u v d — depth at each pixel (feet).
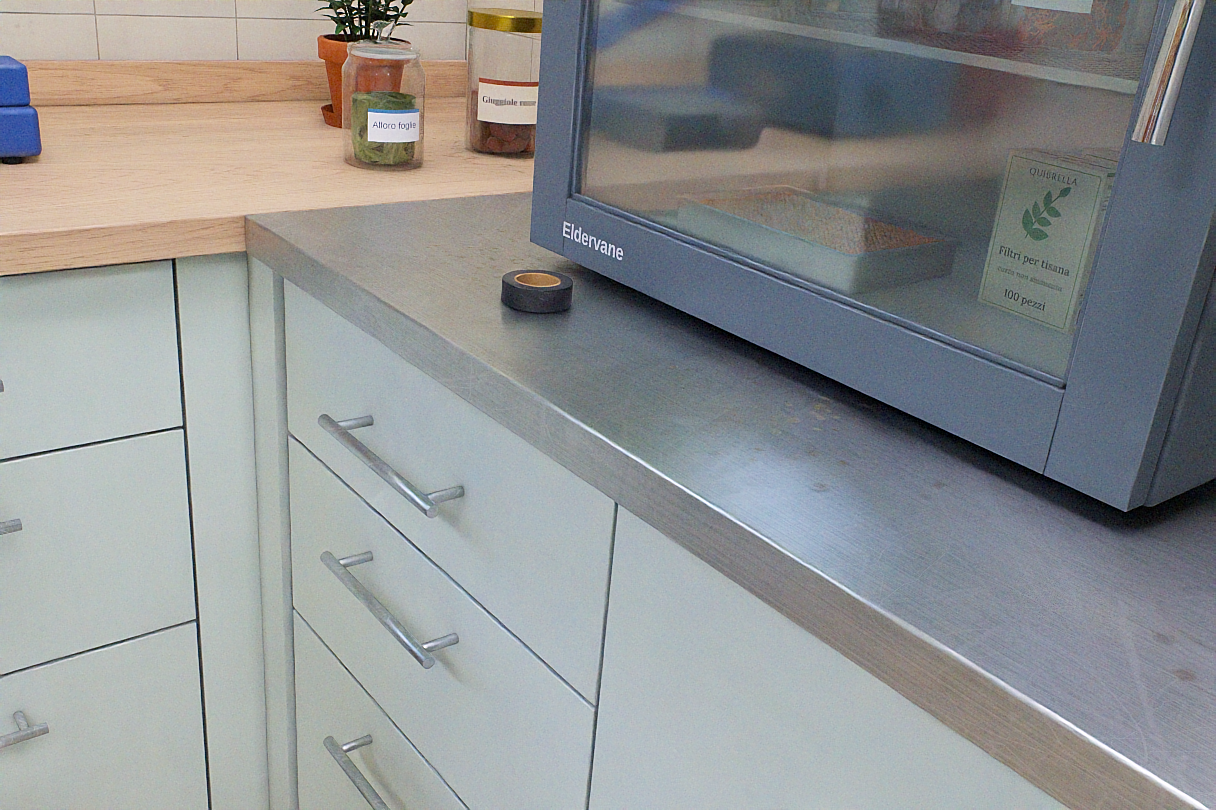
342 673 4.044
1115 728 1.659
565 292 3.159
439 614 3.353
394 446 3.388
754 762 2.336
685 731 2.503
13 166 4.156
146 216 3.701
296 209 3.948
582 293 3.345
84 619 4.076
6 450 3.701
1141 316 2.095
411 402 3.251
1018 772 1.742
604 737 2.766
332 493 3.823
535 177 3.524
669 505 2.297
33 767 4.161
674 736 2.539
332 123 5.372
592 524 2.643
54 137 4.656
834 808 2.173
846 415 2.660
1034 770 1.717
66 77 5.248
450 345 2.883
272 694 4.616
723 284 2.952
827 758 2.163
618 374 2.776
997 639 1.847
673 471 2.311
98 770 4.330
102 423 3.862
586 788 2.879
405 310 3.074
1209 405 2.234
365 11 5.347
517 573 2.954
